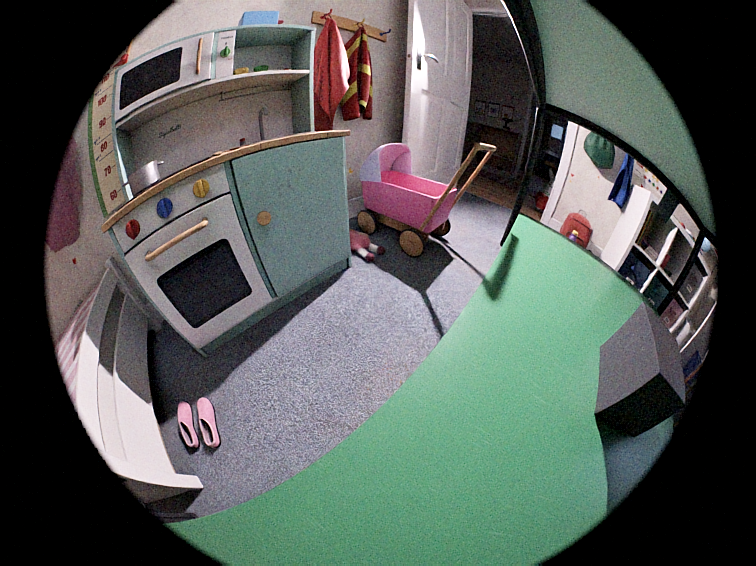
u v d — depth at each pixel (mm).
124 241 161
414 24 452
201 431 260
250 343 529
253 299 521
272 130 585
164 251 257
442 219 869
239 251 426
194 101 280
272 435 328
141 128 163
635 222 484
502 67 1793
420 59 638
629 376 110
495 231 1165
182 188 252
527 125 2226
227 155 292
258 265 506
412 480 155
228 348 498
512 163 2636
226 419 322
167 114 224
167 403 268
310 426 368
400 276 806
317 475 154
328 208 589
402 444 200
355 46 495
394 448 196
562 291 430
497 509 87
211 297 403
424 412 238
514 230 698
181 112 266
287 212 488
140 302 372
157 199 209
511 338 331
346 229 693
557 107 428
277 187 430
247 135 522
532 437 173
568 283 457
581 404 183
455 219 1249
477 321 368
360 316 650
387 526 94
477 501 110
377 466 174
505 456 161
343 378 483
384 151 881
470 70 983
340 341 573
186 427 241
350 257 809
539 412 204
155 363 350
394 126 1057
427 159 1181
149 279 236
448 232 1011
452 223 1199
